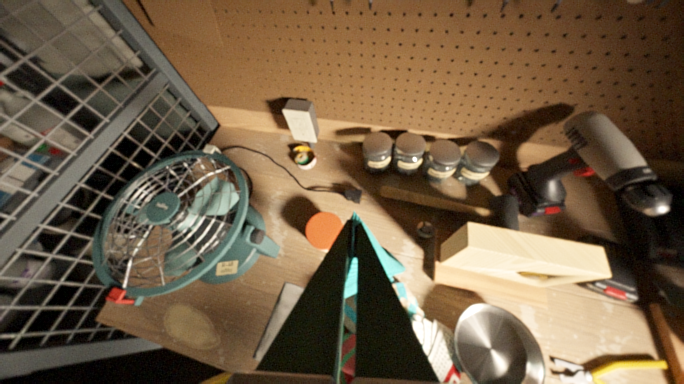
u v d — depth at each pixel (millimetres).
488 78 446
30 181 1261
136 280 582
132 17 542
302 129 629
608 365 412
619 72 383
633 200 356
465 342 447
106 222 426
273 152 746
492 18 363
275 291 537
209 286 557
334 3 399
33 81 854
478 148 556
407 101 538
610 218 546
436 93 502
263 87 614
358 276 88
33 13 621
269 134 788
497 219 526
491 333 450
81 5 560
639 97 409
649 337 434
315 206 636
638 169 355
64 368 1281
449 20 379
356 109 599
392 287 82
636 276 484
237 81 618
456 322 474
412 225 583
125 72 740
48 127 964
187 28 501
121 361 1271
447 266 512
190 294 552
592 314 459
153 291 364
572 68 395
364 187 651
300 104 589
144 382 1214
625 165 364
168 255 441
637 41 343
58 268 1453
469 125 554
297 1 411
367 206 621
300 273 552
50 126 967
